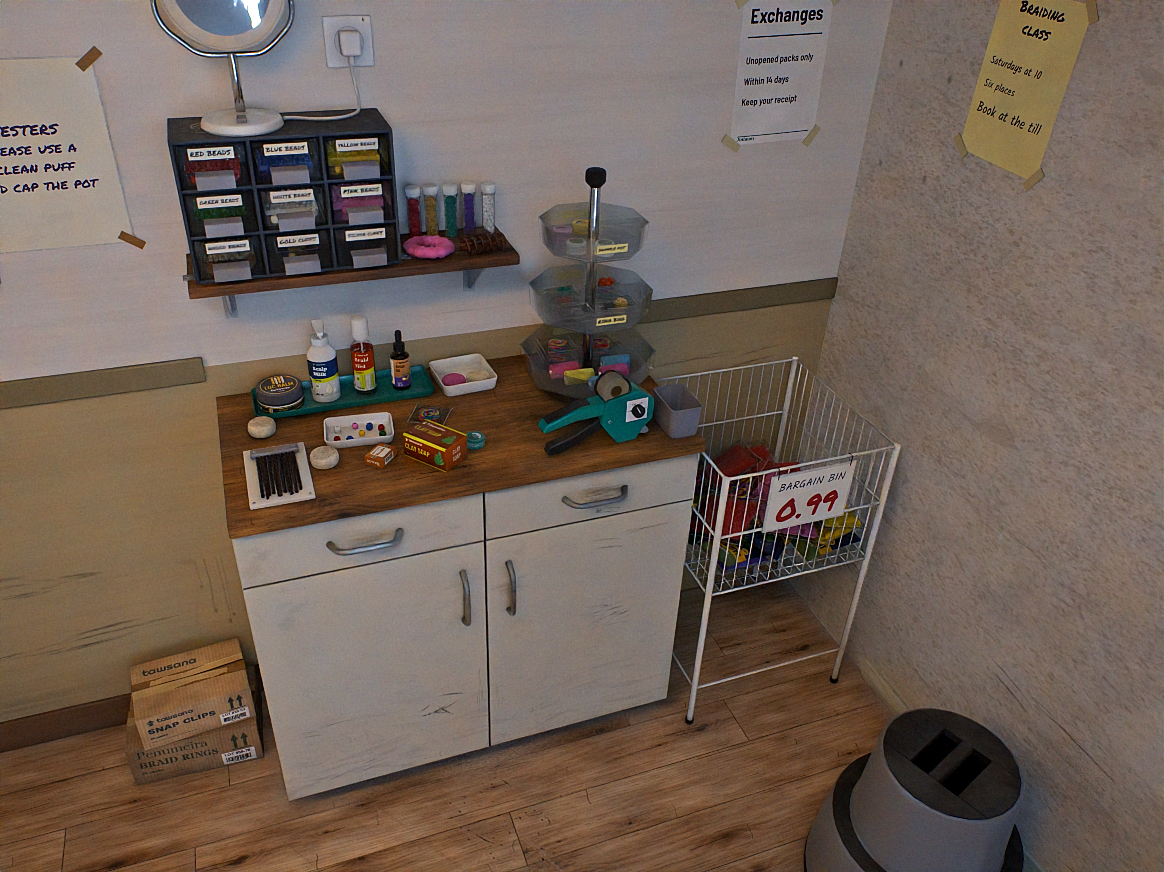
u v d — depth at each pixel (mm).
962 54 1801
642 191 1990
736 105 1958
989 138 1769
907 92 1961
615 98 1859
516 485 1718
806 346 2389
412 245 1735
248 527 1563
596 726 2296
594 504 1787
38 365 1741
